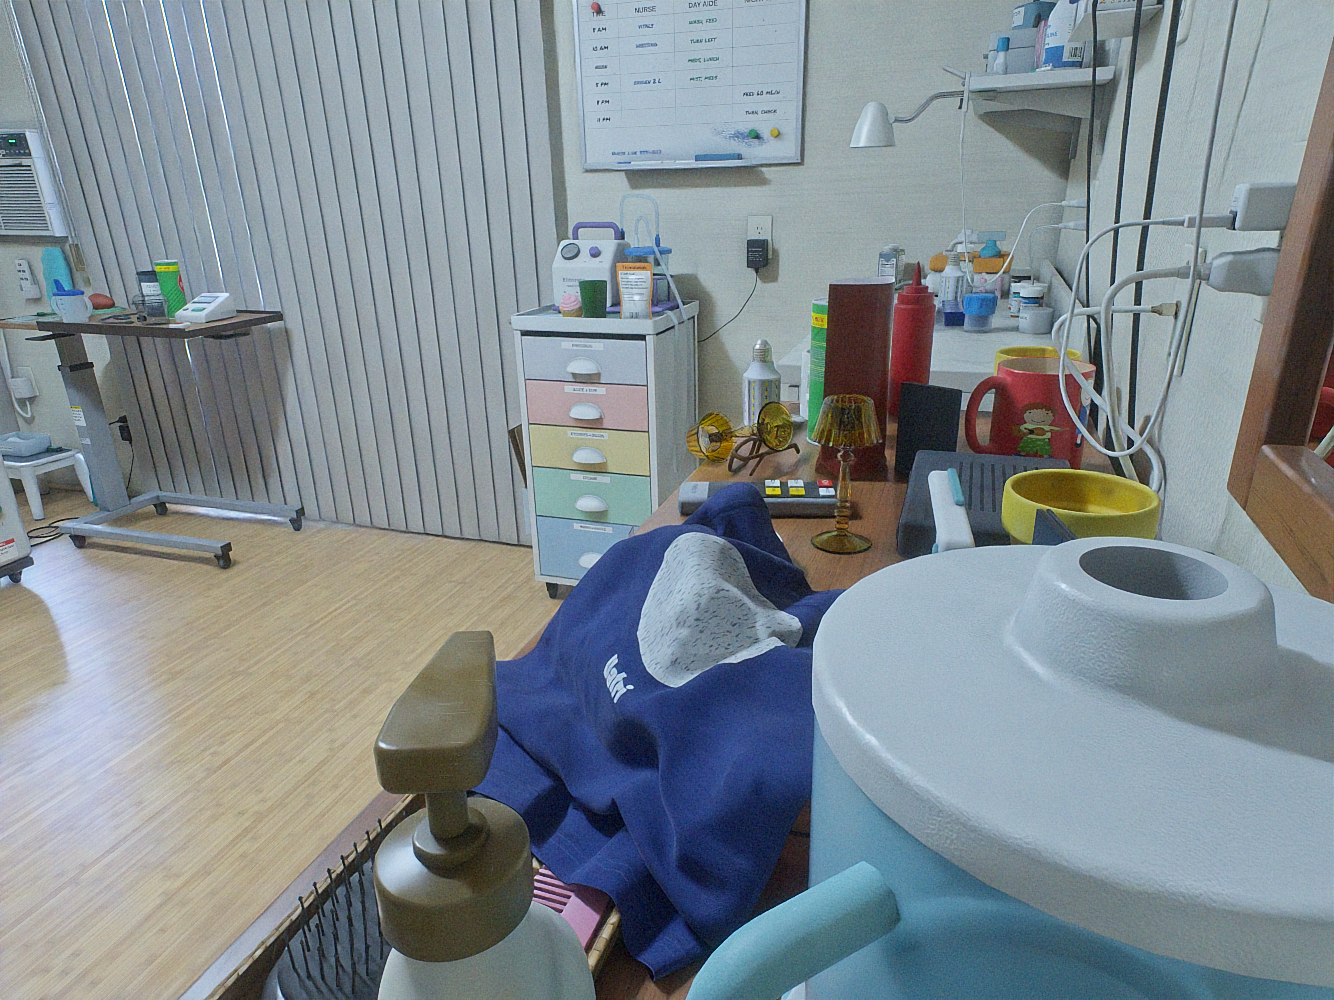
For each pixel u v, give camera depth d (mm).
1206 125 831
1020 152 2156
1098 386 1299
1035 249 2216
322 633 2451
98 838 1705
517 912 184
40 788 1854
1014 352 1176
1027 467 861
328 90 2639
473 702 181
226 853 1652
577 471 2392
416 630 2452
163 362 3226
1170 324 853
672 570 483
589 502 2390
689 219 2474
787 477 980
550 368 2311
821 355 1056
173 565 2928
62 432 3611
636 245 2364
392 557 2944
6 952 1464
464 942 177
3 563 2735
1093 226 1558
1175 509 785
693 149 2395
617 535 2420
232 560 2955
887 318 916
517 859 184
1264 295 575
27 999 1379
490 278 2673
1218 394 692
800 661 435
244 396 3154
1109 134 1490
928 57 2152
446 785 169
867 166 2277
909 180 2256
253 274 2958
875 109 1602
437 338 2820
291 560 2942
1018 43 1719
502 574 2793
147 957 1440
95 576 2861
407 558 2933
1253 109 690
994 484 816
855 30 2183
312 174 2754
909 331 1169
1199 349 762
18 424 3642
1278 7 661
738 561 498
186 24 2732
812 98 2265
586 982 220
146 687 2212
